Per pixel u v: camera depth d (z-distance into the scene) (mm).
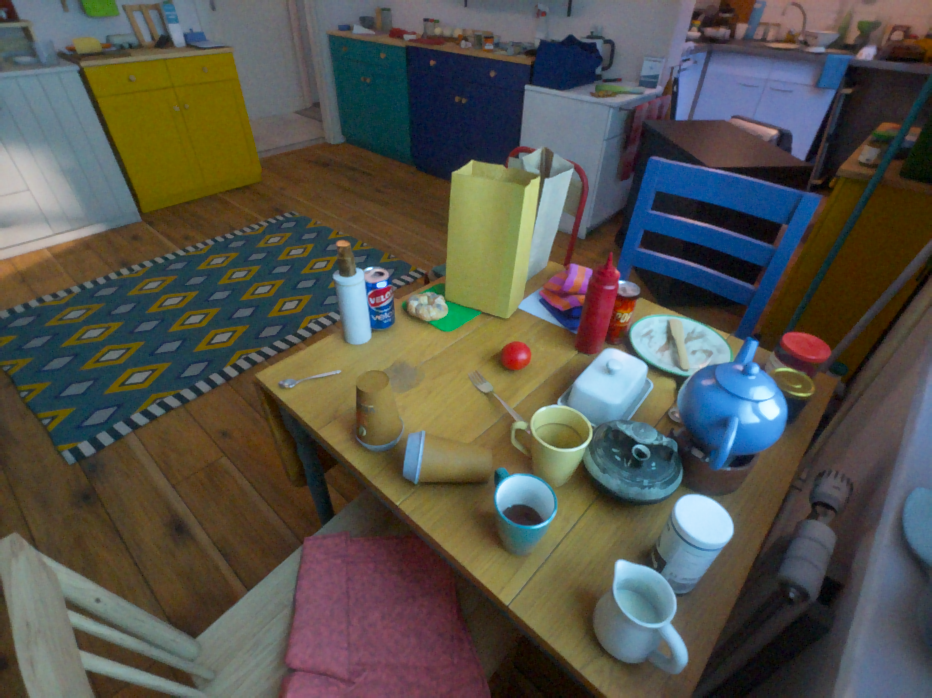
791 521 1348
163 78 2922
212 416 1804
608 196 2948
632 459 634
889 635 386
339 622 808
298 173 3834
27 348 2082
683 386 679
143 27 3079
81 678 451
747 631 819
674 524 531
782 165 2007
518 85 2926
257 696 745
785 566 659
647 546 634
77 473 1597
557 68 2647
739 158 2070
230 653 790
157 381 1938
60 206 2749
